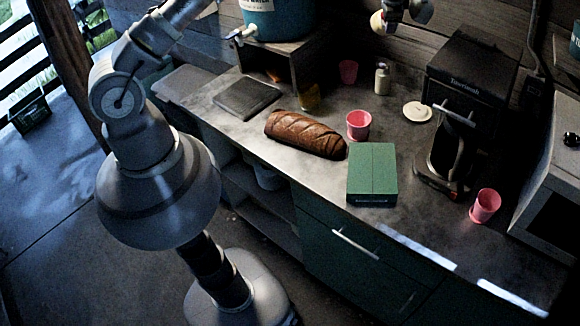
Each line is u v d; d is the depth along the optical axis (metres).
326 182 0.898
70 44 1.658
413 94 1.114
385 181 0.809
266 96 1.227
